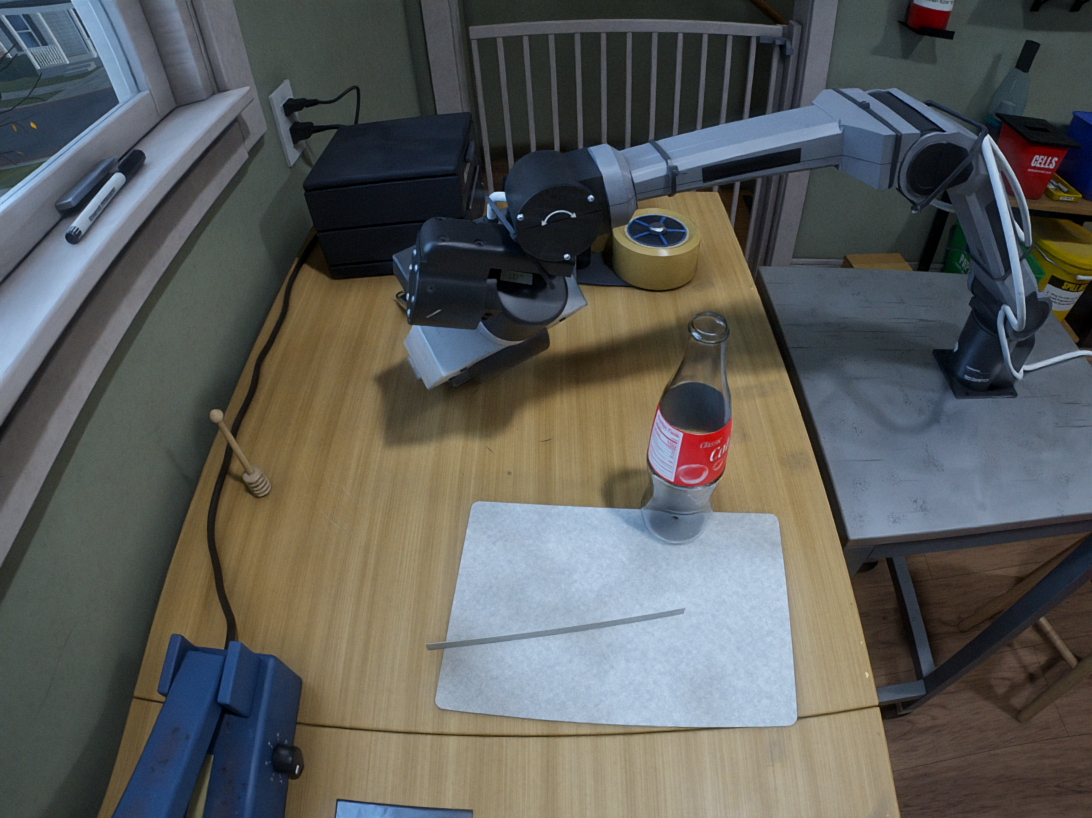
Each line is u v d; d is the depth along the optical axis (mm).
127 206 423
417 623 475
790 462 560
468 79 2467
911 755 1112
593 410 612
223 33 573
